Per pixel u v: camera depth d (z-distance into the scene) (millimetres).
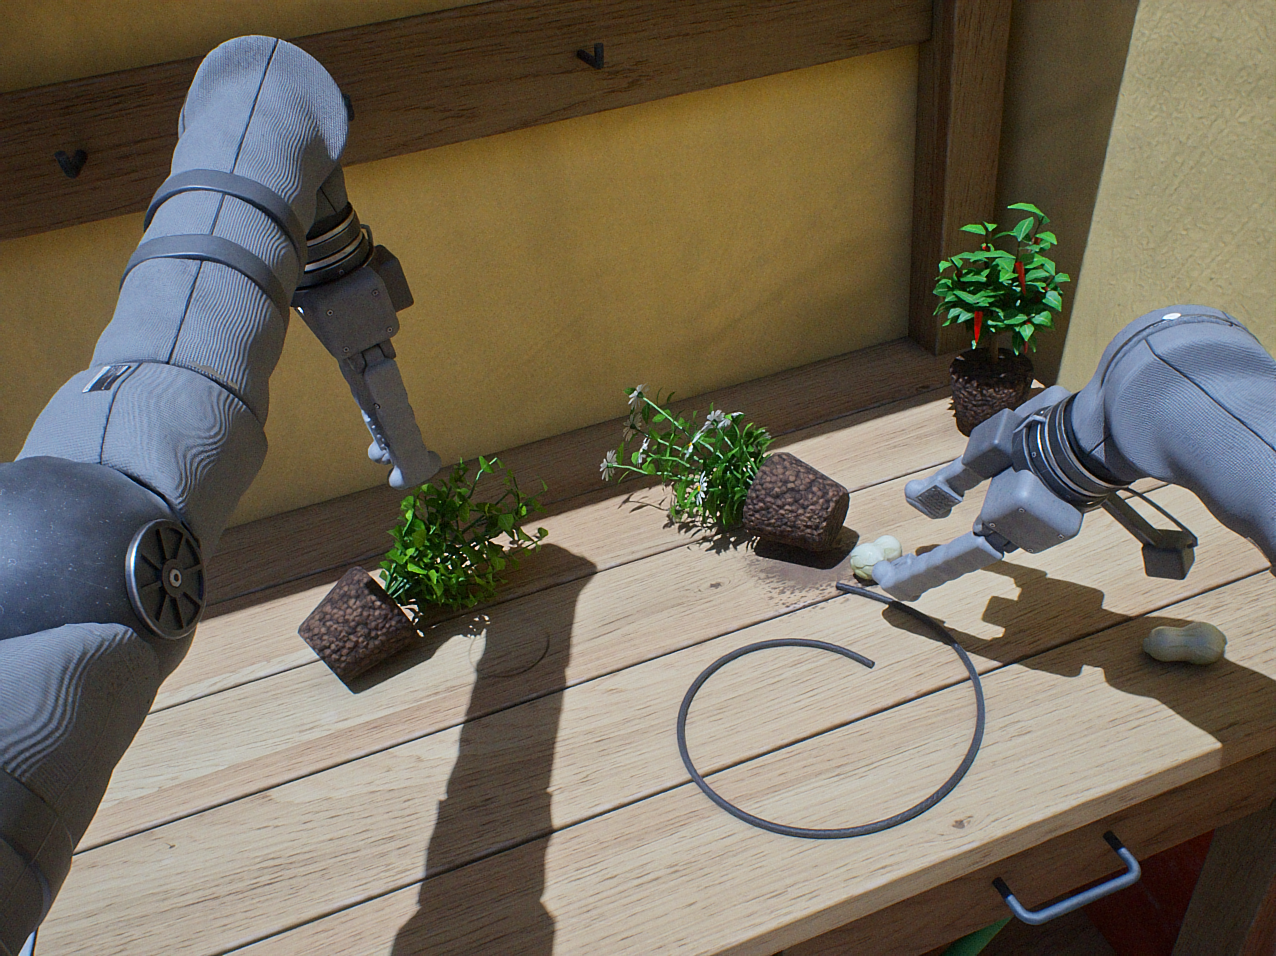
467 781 683
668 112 906
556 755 692
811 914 576
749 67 878
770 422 1013
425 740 718
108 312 838
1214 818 735
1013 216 1041
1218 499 501
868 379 1059
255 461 431
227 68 528
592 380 1029
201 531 374
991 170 977
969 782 633
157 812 694
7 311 812
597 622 799
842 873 592
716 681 731
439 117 815
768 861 605
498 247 920
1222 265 803
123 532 322
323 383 934
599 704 726
